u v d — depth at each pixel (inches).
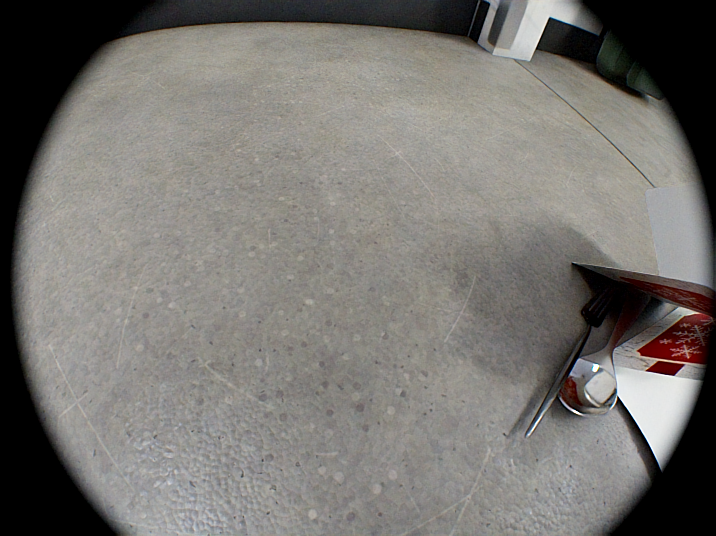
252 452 7.17
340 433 7.70
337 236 11.41
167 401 7.51
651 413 8.60
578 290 11.50
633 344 9.88
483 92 21.07
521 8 23.67
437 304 10.29
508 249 12.21
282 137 14.54
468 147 16.22
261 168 13.05
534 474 7.61
